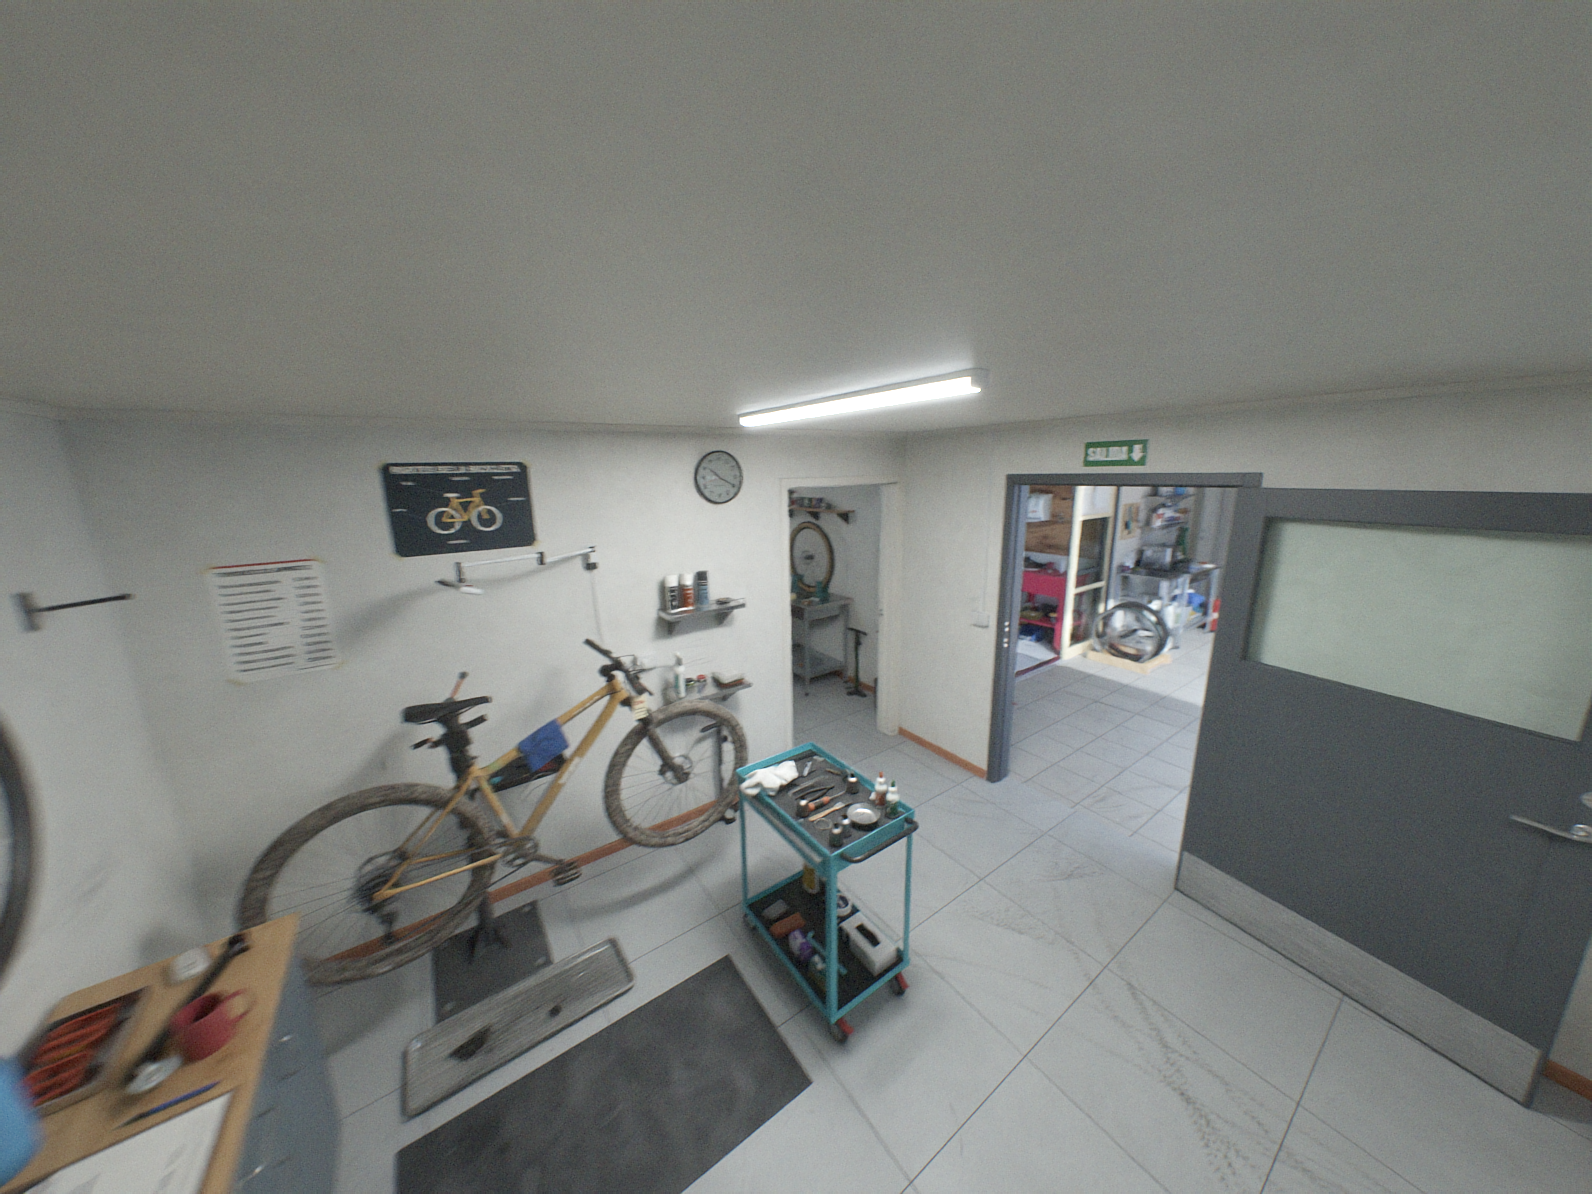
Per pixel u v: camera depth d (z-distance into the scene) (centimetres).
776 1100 180.9
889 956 214.6
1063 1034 200.2
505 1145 170.4
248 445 192.3
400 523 221.4
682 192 45.9
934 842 303.8
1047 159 42.1
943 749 391.0
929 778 366.1
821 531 501.0
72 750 150.3
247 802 208.1
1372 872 200.7
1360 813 201.8
